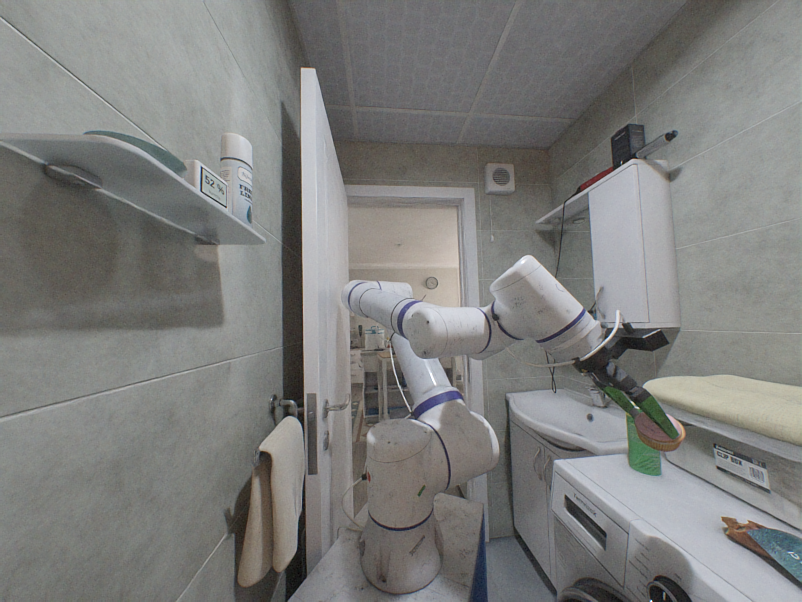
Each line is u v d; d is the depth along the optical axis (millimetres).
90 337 239
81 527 227
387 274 5532
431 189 1483
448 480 571
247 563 448
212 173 322
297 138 889
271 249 651
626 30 930
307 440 653
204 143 405
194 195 266
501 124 1373
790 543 408
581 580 629
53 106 214
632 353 1086
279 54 736
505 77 1103
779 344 680
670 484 619
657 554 460
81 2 236
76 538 223
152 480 299
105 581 245
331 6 836
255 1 591
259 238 405
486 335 482
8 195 187
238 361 488
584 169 1313
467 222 1496
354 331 5202
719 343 803
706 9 809
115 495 257
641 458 663
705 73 818
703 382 647
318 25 888
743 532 446
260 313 583
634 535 502
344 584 513
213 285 420
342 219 1212
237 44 509
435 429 625
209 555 392
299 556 798
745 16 723
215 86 436
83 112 237
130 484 272
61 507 213
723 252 788
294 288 820
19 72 193
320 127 755
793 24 639
